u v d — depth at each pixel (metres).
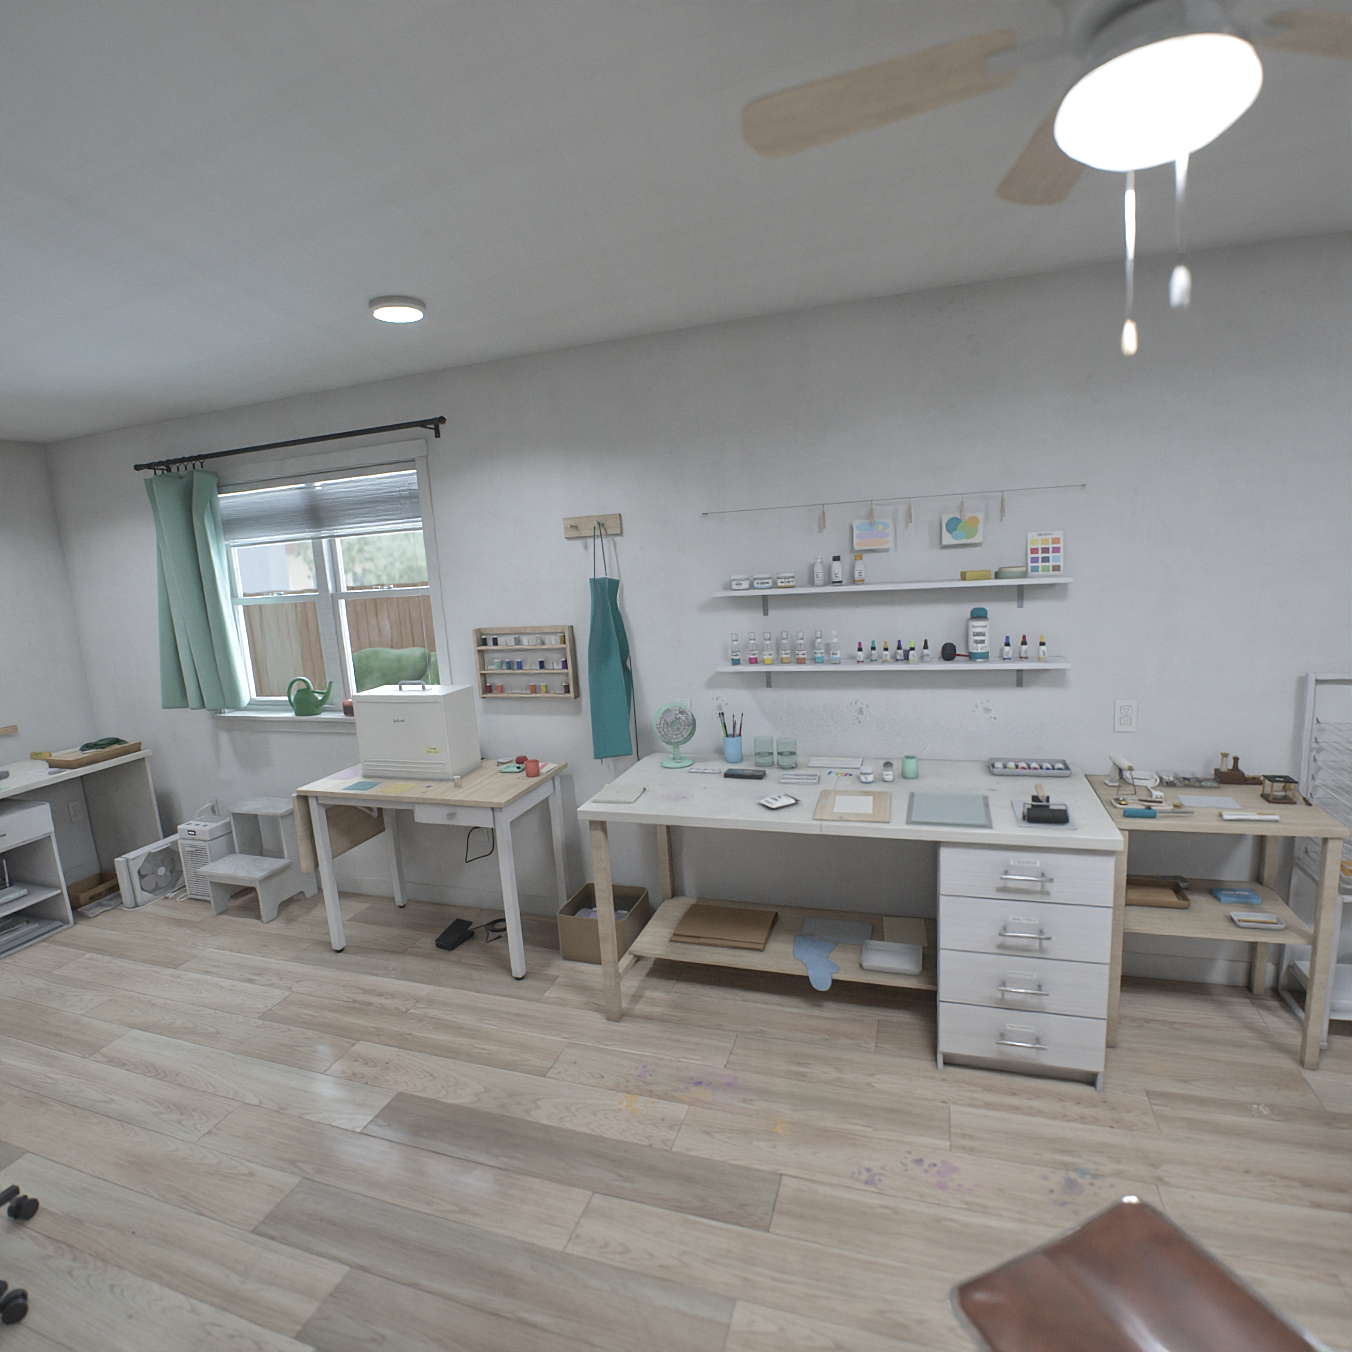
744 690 2.954
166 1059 2.535
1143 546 2.428
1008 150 1.586
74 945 3.393
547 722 3.267
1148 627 2.464
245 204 1.600
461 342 2.764
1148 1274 1.110
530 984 2.887
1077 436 2.433
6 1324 1.597
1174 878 2.517
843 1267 1.657
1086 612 2.517
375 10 1.059
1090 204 1.878
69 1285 1.693
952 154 1.594
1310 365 2.196
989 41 0.953
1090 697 2.559
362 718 3.145
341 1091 2.339
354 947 3.250
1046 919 2.070
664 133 1.450
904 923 2.821
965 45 0.962
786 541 2.800
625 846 3.251
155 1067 2.494
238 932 3.444
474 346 2.829
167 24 1.045
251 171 1.469
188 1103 2.311
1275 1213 1.687
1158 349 2.317
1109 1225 1.197
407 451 3.238
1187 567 2.397
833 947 2.693
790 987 2.759
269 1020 2.740
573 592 3.117
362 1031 2.647
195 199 1.558
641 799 2.528
